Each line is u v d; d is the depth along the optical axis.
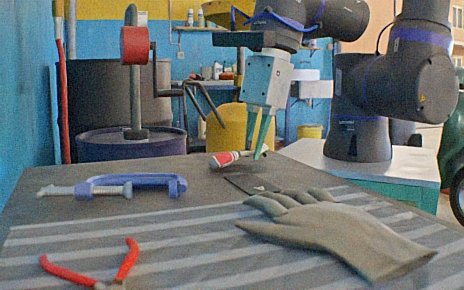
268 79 0.671
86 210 0.452
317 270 0.312
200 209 0.461
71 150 1.680
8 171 0.685
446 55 0.770
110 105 1.611
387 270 0.285
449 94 0.785
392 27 0.831
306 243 0.343
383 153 0.968
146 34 1.130
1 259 0.314
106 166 0.672
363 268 0.292
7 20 0.713
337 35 0.742
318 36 0.784
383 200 0.487
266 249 0.354
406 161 0.973
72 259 0.325
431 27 0.757
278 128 5.176
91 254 0.337
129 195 0.473
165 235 0.385
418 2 0.784
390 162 0.965
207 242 0.370
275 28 0.657
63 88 0.761
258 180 0.578
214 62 4.677
